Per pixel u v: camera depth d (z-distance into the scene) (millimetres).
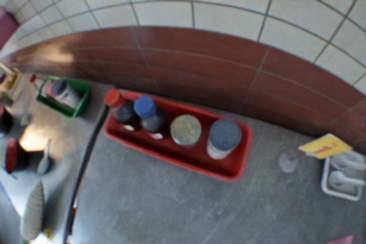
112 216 293
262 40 184
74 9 187
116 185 317
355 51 106
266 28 162
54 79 422
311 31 129
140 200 303
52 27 236
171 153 323
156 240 272
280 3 118
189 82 360
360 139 259
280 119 369
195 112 318
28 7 153
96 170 331
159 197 303
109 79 463
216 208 287
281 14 132
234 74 282
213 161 317
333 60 145
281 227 255
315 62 169
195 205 293
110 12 198
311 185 276
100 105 390
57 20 214
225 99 380
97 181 322
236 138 220
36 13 179
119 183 318
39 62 450
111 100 237
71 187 320
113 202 304
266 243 248
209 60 268
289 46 171
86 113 387
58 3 166
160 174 319
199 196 298
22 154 317
